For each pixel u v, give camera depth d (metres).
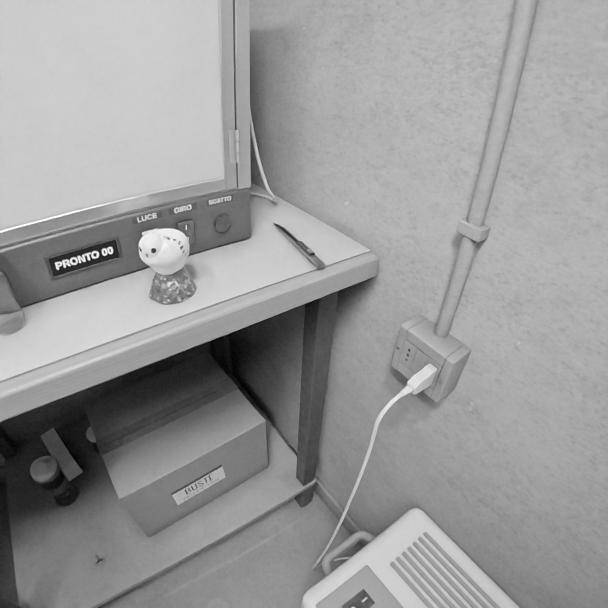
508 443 0.458
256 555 0.934
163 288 0.419
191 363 1.008
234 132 0.461
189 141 0.435
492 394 0.461
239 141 0.469
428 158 0.434
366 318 0.644
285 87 0.616
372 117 0.483
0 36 0.263
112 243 0.436
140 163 0.412
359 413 0.761
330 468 0.979
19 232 0.359
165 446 0.785
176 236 0.401
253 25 0.627
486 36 0.317
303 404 0.772
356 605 0.407
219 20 0.373
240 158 0.486
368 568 0.450
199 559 0.910
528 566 0.475
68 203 0.382
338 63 0.495
